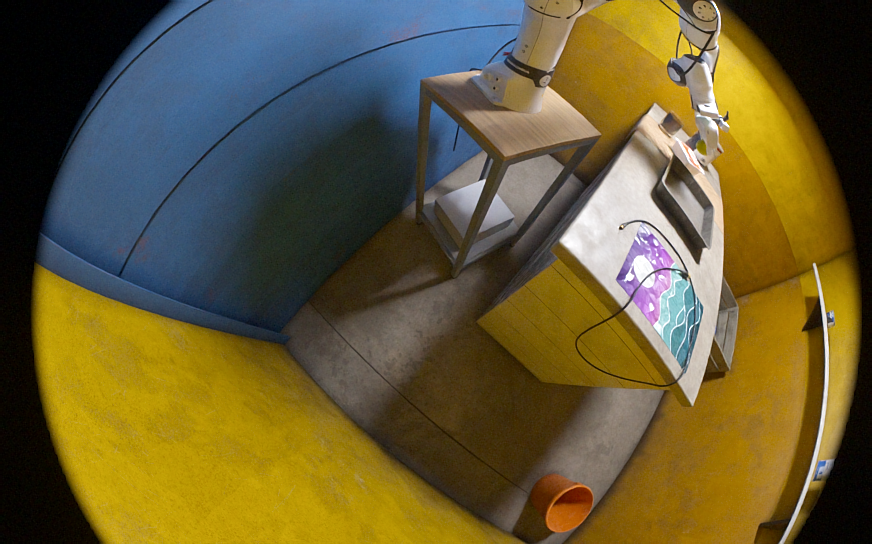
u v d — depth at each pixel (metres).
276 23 0.170
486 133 0.485
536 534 1.047
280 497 0.348
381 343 1.183
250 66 0.218
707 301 0.451
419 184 0.985
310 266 0.999
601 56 0.710
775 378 0.464
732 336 0.889
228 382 0.500
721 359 0.839
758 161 0.395
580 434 1.195
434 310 1.243
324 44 0.293
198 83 0.155
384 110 0.629
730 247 0.886
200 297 0.532
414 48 0.468
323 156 0.604
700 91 0.250
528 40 0.322
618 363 0.586
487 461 1.121
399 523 0.576
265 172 0.478
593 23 0.547
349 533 0.400
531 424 1.181
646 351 0.421
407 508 0.695
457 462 1.106
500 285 1.307
